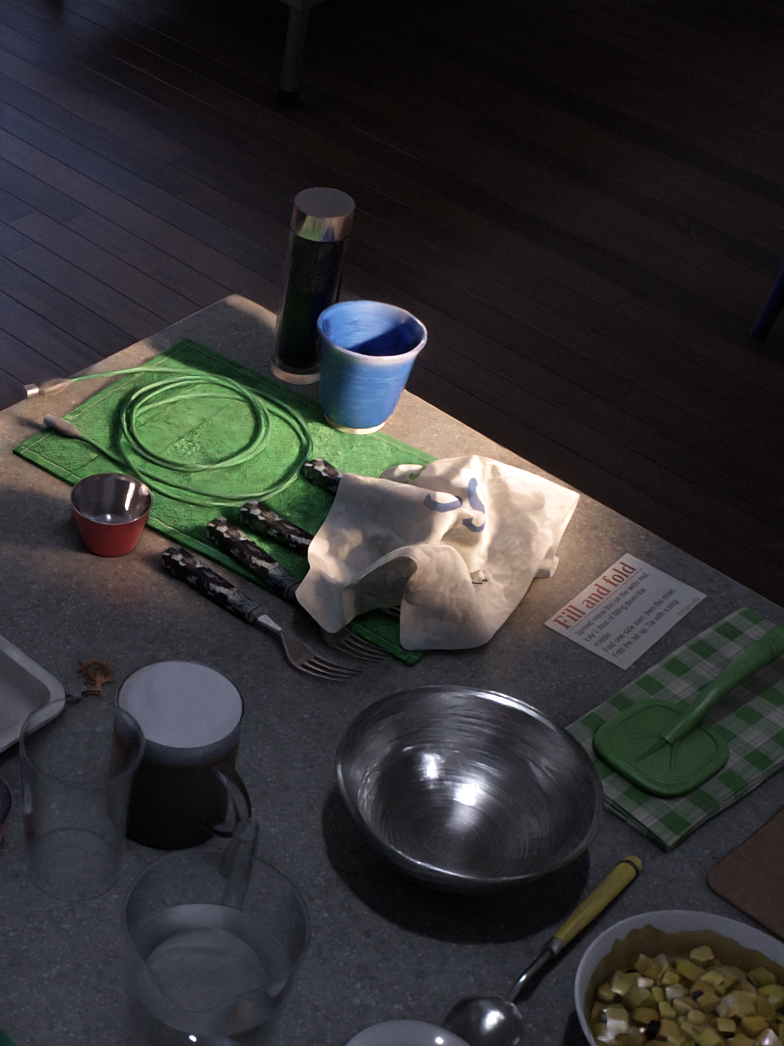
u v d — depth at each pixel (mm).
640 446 3000
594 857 1135
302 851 1135
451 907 1105
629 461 2971
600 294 3325
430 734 1159
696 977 1012
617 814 1156
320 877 1120
